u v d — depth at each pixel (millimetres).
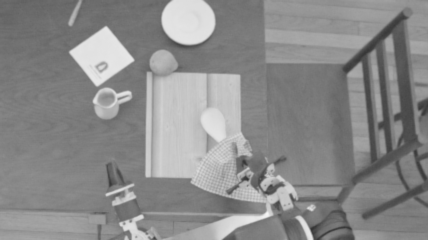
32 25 2304
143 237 1919
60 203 2221
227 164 2225
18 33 2297
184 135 2274
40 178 2229
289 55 3144
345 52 3163
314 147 2602
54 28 2307
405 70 2258
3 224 2957
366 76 2501
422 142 2184
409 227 3057
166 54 2245
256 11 2357
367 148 3100
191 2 2329
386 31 2356
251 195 2259
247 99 2308
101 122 2268
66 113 2266
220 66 2320
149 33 2323
